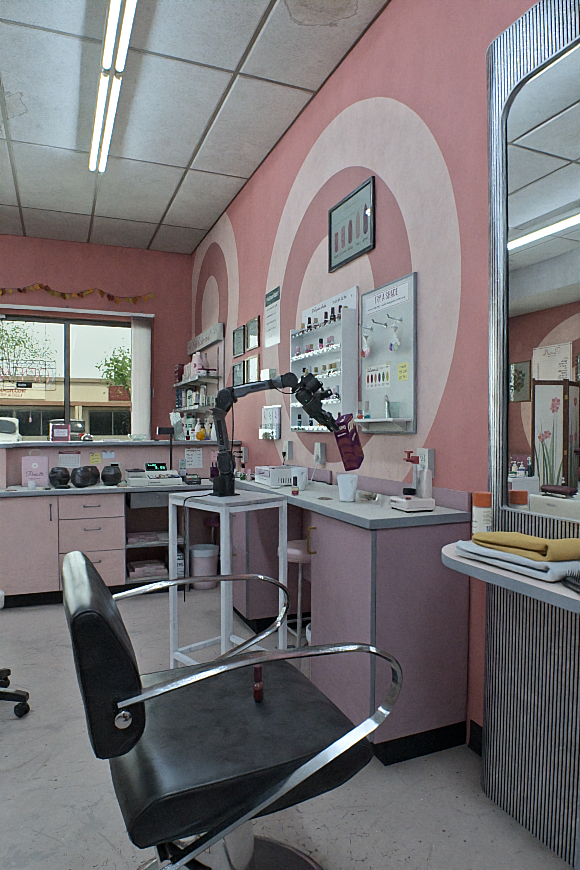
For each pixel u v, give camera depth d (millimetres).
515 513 1607
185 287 6133
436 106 2147
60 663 2701
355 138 2745
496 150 1659
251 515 3086
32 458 3754
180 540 3928
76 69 2896
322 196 3098
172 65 2880
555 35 1442
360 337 2723
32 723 2135
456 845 1499
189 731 1125
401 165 2378
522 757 1575
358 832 1556
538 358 1539
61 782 1772
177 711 1204
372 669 1848
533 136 1537
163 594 3863
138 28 2597
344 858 1457
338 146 2914
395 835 1542
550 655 1489
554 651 1477
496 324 1673
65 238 5572
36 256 5553
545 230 1508
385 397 2379
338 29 2607
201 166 4045
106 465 4136
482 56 1903
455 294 2065
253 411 4225
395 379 2417
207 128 3527
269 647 2928
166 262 6049
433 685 1943
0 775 1799
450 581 1961
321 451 3080
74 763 1879
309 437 3286
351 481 2223
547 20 1464
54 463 3999
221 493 2264
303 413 3325
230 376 4783
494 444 1690
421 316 2262
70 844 1497
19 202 4665
